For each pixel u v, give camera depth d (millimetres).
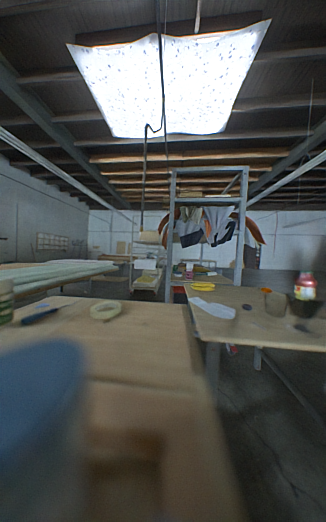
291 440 568
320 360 1008
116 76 1882
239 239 1019
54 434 73
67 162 3974
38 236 5169
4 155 4006
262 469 489
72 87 2264
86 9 1523
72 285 2855
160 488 134
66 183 5289
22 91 2177
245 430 596
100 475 141
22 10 1434
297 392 622
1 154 3962
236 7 1483
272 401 717
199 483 122
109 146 3534
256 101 2329
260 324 454
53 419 73
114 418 167
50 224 5654
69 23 1621
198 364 284
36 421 71
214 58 1681
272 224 7202
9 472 57
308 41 1695
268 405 697
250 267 6944
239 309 571
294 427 611
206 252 7566
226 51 1634
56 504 76
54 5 1399
